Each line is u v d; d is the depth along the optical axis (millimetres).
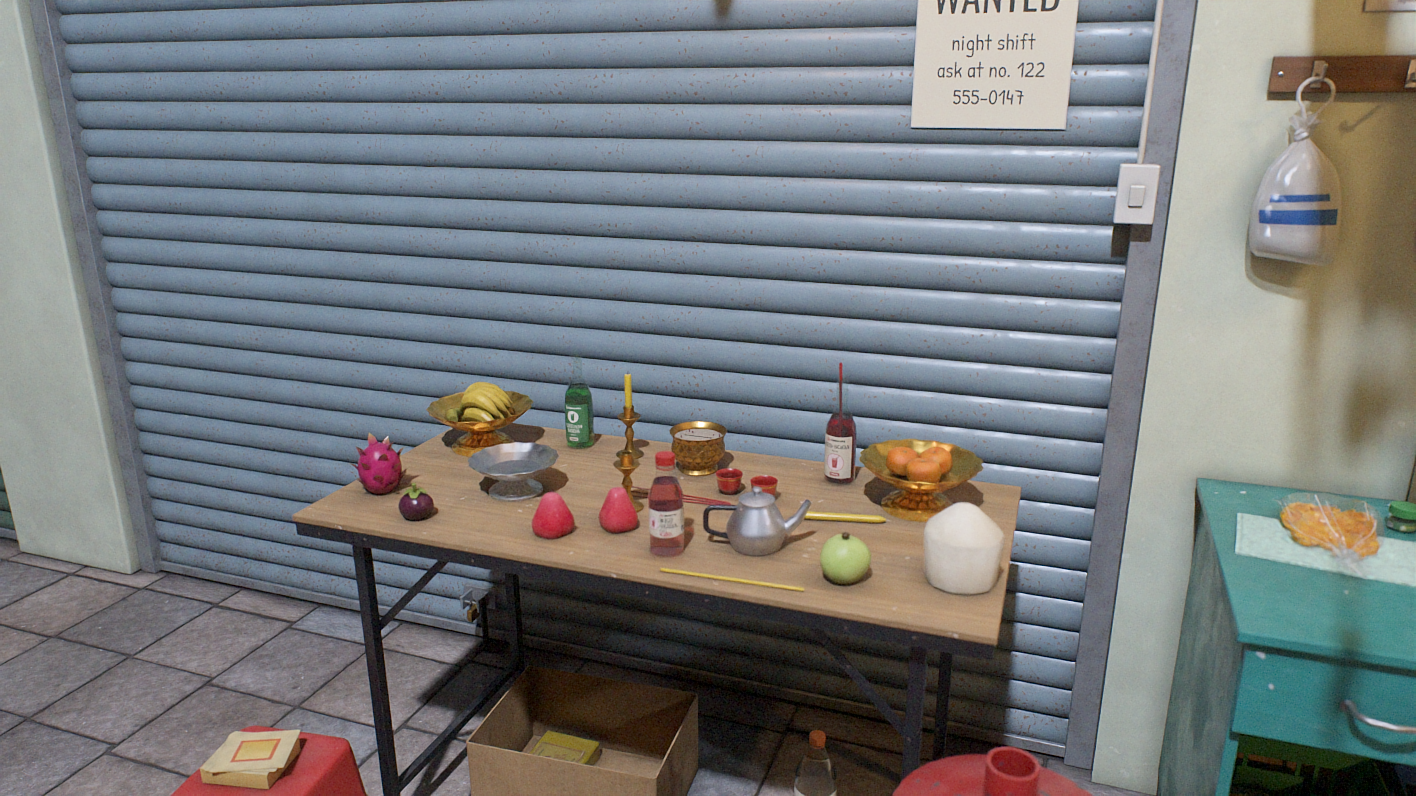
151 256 2859
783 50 2081
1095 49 1883
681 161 2228
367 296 2635
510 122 2345
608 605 2673
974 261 2079
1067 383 2080
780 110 2124
